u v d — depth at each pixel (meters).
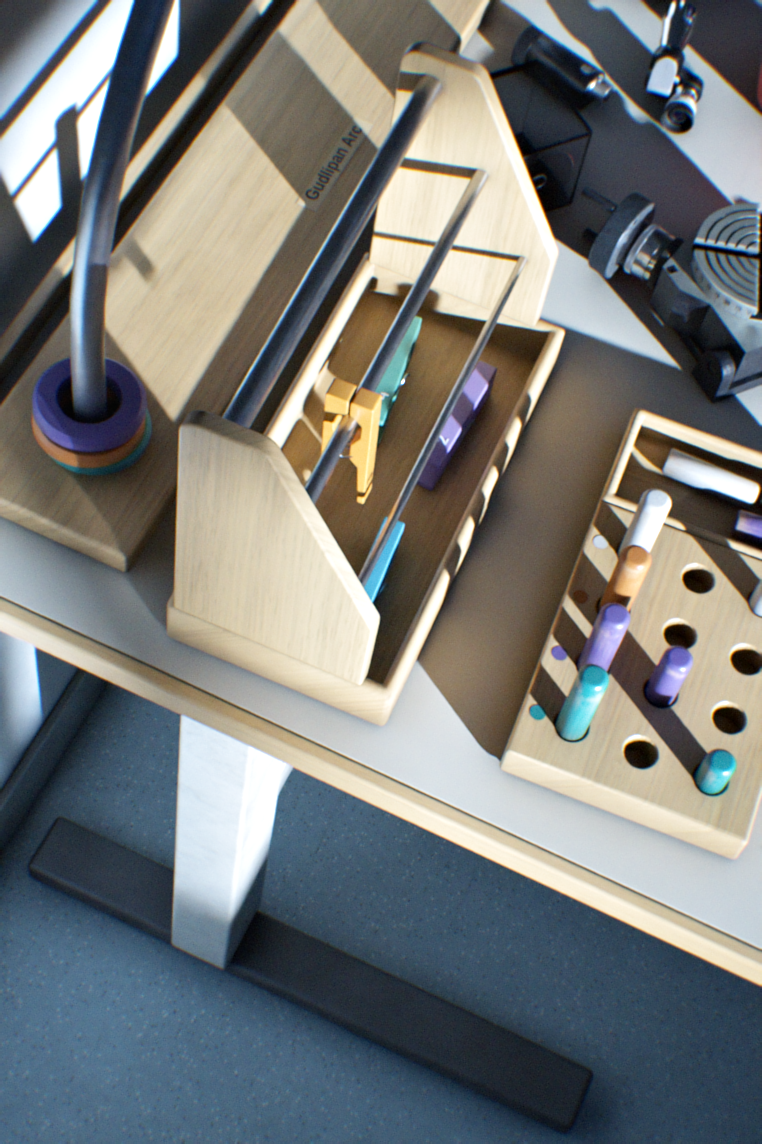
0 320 1.295
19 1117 1.738
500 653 1.183
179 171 1.327
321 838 1.918
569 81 1.425
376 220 1.242
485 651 1.182
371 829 1.930
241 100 1.370
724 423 1.300
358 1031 1.786
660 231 1.318
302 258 1.299
